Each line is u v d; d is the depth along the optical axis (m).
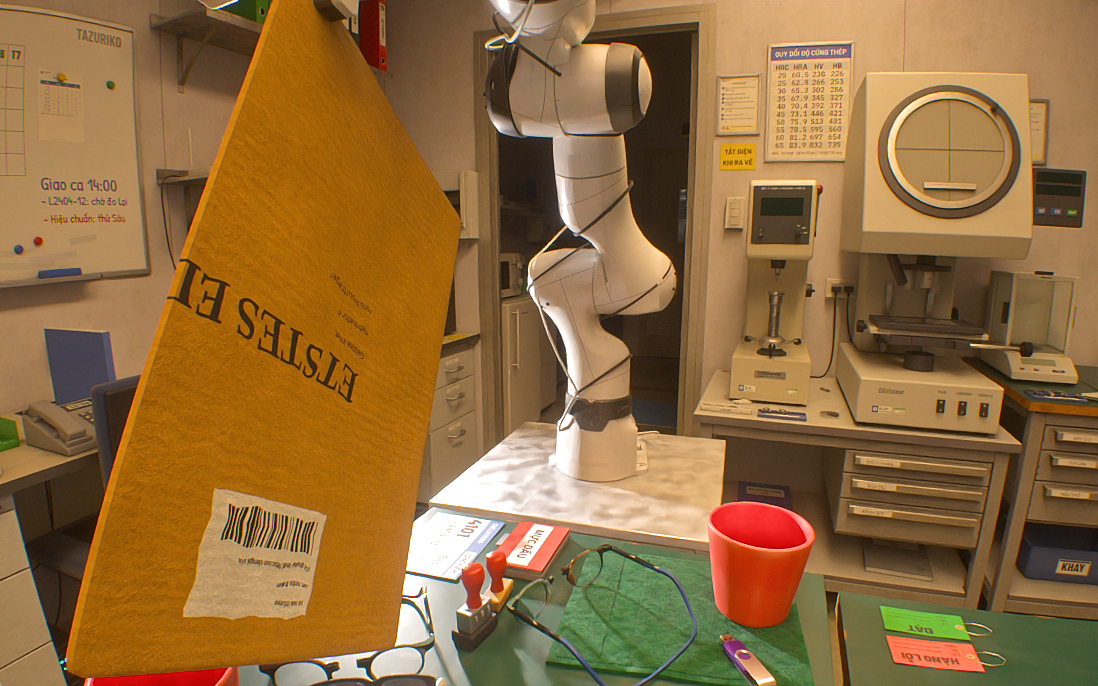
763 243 1.857
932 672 0.531
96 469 1.709
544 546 0.719
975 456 1.592
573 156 0.829
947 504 1.646
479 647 0.557
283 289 0.255
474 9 2.552
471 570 0.551
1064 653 0.534
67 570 1.257
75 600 1.680
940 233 1.530
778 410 1.817
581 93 0.697
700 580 0.665
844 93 2.120
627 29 2.355
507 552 0.705
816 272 2.293
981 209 1.489
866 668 0.544
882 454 1.686
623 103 0.695
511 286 3.596
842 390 2.129
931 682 0.518
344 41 0.287
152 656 0.194
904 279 1.724
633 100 0.695
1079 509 1.530
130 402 1.170
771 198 1.820
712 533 0.583
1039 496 1.566
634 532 0.830
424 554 0.726
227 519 0.230
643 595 0.636
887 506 1.704
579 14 0.636
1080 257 1.944
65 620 1.645
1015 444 1.529
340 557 0.303
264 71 0.234
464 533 0.780
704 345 2.506
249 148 0.230
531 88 0.711
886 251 1.615
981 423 1.571
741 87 2.243
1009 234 1.468
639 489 0.971
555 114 0.720
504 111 0.737
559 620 0.600
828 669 0.519
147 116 1.804
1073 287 1.689
